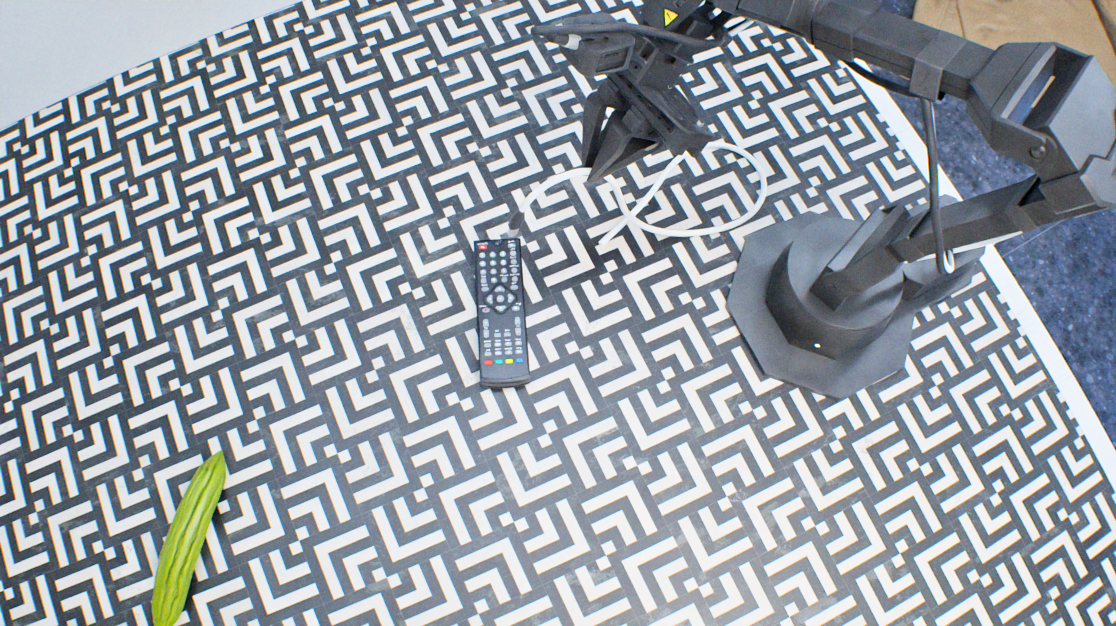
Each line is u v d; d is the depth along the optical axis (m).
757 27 1.081
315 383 0.876
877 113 1.035
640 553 0.820
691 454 0.860
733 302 0.917
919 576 0.815
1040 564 0.819
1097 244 1.976
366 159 0.983
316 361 0.886
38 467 0.826
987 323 0.927
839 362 0.894
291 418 0.861
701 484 0.848
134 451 0.839
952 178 2.031
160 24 0.993
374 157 0.985
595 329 0.910
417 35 1.057
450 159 0.986
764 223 0.967
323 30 1.058
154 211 0.950
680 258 0.946
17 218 0.941
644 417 0.874
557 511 0.834
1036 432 0.877
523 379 0.864
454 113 1.012
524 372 0.867
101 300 0.904
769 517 0.837
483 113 1.013
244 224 0.946
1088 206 0.533
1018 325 0.927
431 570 0.807
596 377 0.889
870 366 0.893
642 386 0.887
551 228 0.955
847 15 0.610
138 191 0.959
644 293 0.928
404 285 0.923
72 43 0.943
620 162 0.784
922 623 0.796
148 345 0.885
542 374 0.889
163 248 0.931
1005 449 0.869
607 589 0.805
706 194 0.979
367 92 1.021
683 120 0.710
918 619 0.797
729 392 0.887
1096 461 0.865
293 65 1.035
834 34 0.610
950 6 2.245
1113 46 2.243
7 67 0.916
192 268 0.923
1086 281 1.933
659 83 0.732
